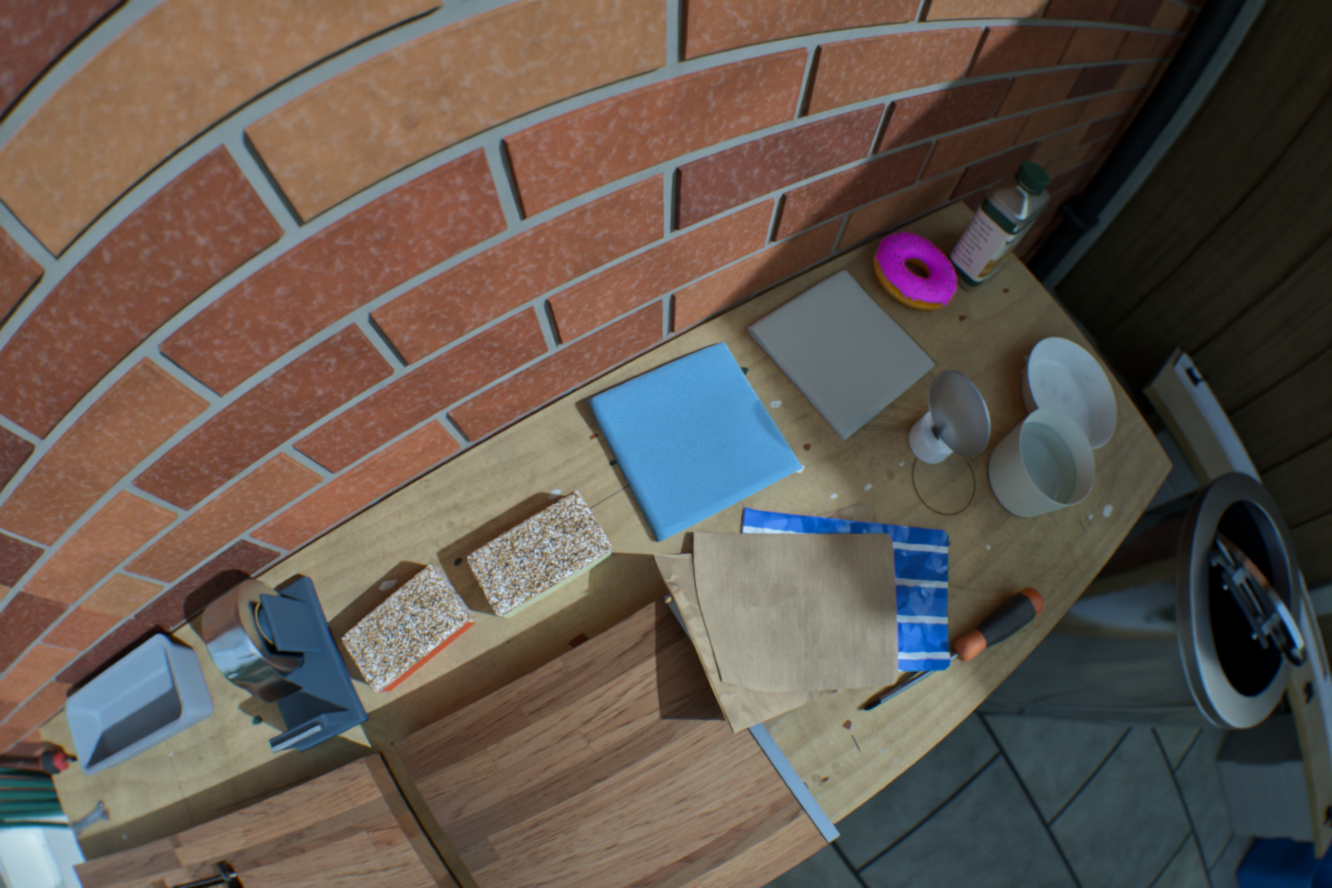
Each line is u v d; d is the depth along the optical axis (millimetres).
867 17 291
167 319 198
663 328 532
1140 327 1107
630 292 441
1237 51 473
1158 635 484
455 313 343
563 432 508
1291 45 330
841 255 601
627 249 390
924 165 526
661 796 355
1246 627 518
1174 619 460
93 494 228
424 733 367
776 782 359
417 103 205
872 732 406
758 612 444
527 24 200
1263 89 463
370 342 320
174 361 223
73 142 101
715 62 281
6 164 77
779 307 556
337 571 450
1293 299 623
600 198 335
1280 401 742
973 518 480
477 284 334
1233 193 678
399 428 410
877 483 493
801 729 409
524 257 339
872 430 514
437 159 243
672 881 327
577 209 332
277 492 371
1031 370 542
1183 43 502
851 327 554
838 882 910
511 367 436
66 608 264
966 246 542
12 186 86
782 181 418
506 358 422
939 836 940
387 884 309
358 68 174
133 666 352
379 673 393
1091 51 454
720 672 379
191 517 321
